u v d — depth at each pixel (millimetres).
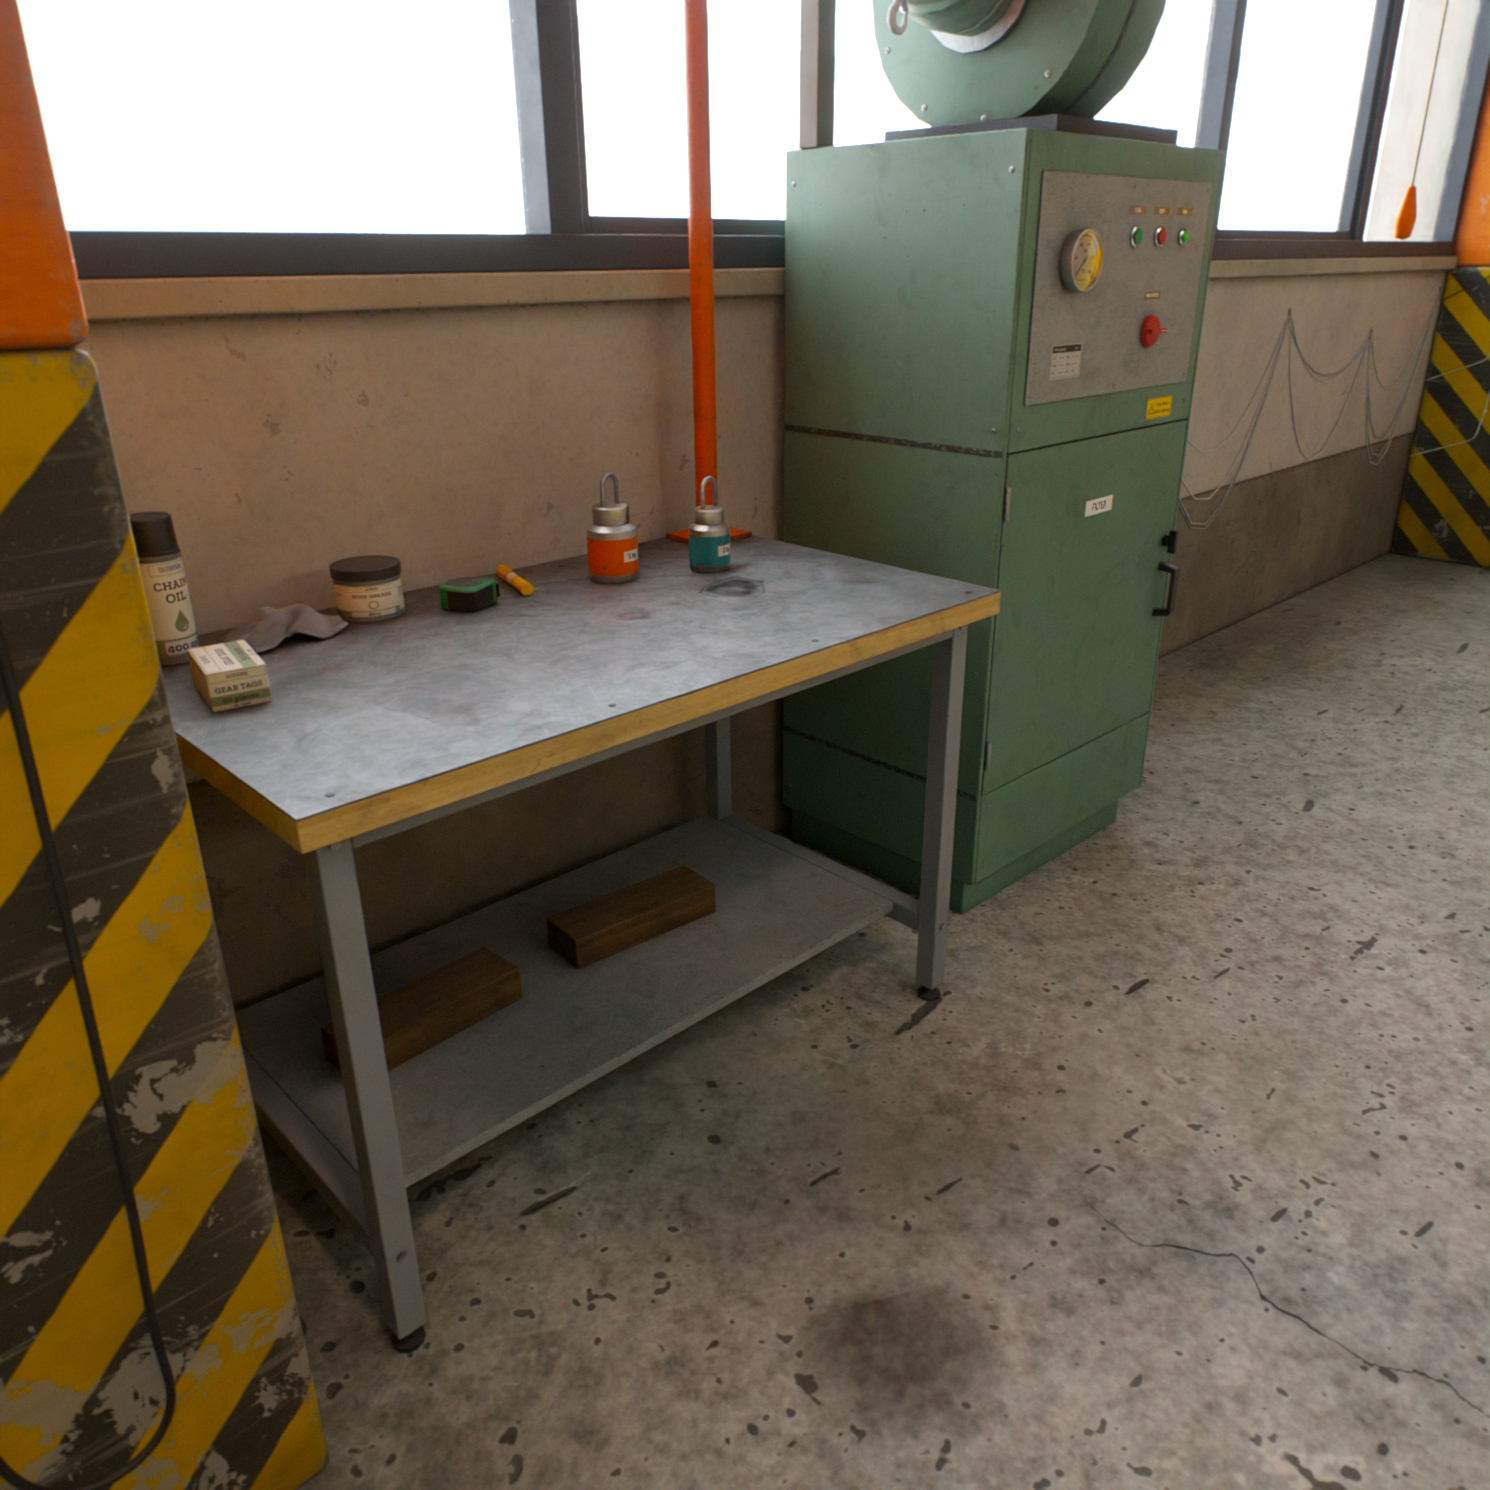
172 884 1039
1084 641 2462
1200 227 2325
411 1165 1570
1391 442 5089
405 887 2143
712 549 2013
